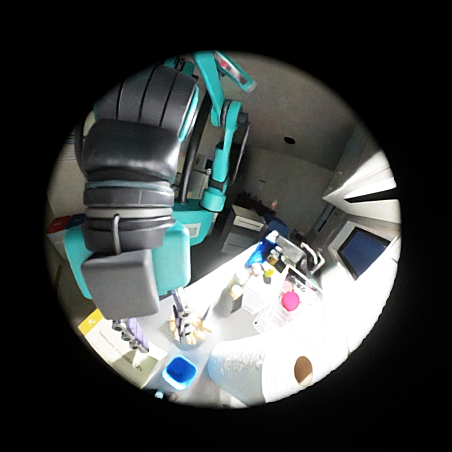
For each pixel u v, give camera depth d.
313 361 0.065
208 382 0.137
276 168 2.616
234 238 1.466
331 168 1.596
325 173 1.799
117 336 0.082
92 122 0.425
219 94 0.163
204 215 0.583
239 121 0.250
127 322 0.072
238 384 0.070
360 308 0.164
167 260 0.061
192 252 1.677
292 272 0.972
